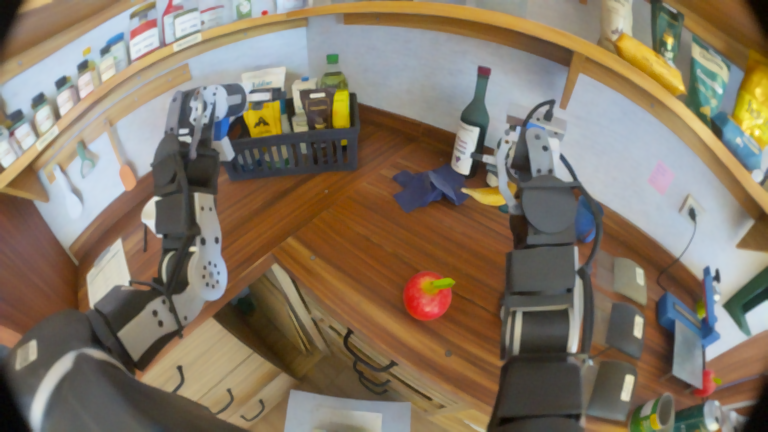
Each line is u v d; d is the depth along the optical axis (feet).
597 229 0.619
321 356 3.395
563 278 0.659
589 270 0.616
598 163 1.611
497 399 0.444
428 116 2.501
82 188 1.139
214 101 0.905
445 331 1.247
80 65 0.456
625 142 1.342
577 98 1.478
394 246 1.669
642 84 0.624
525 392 0.376
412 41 2.099
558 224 0.705
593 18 0.986
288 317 2.516
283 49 2.685
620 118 1.284
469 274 1.514
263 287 2.590
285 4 2.000
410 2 1.170
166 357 1.058
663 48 0.532
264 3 2.082
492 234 1.759
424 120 2.559
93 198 1.321
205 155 0.863
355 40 2.455
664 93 0.535
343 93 2.071
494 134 2.157
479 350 1.156
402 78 2.420
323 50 2.805
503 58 1.702
